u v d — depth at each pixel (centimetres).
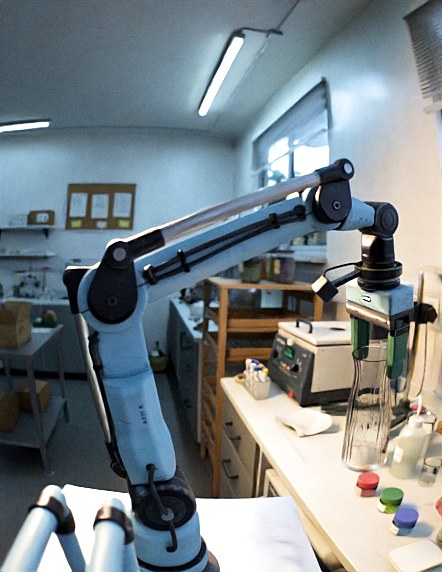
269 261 207.1
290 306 273.5
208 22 181.8
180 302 390.5
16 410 208.6
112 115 351.7
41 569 35.7
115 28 179.2
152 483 33.7
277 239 38.0
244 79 268.3
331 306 212.1
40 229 405.5
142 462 34.3
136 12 163.1
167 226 30.6
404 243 146.1
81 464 209.0
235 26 186.7
